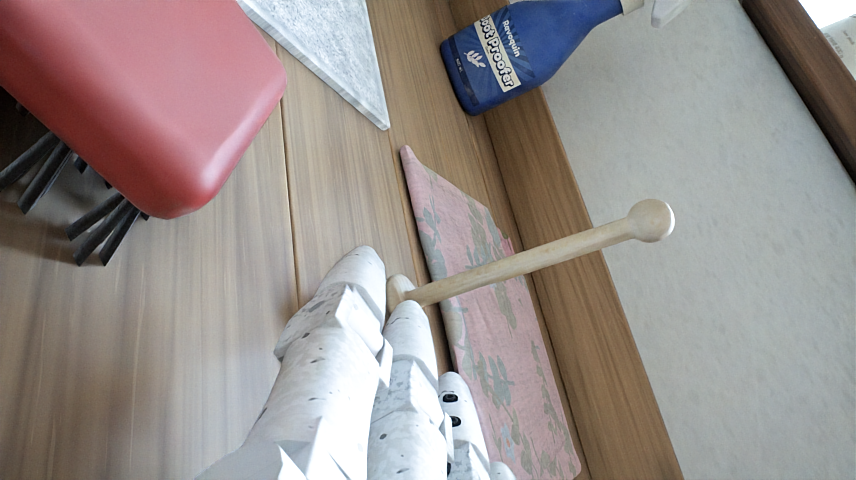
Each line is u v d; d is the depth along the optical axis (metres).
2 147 0.093
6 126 0.095
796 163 0.417
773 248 0.407
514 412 0.285
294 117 0.194
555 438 0.340
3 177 0.087
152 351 0.106
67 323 0.093
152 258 0.114
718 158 0.447
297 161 0.185
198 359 0.116
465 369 0.234
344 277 0.090
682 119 0.472
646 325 0.436
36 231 0.093
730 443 0.384
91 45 0.073
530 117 0.528
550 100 0.546
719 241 0.428
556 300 0.460
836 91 0.396
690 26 0.494
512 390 0.296
